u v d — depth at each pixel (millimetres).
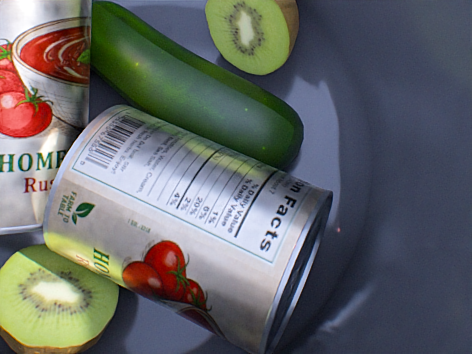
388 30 319
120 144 308
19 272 331
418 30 290
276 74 398
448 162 256
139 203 294
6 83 303
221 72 357
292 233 281
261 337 280
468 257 209
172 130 324
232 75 360
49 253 342
